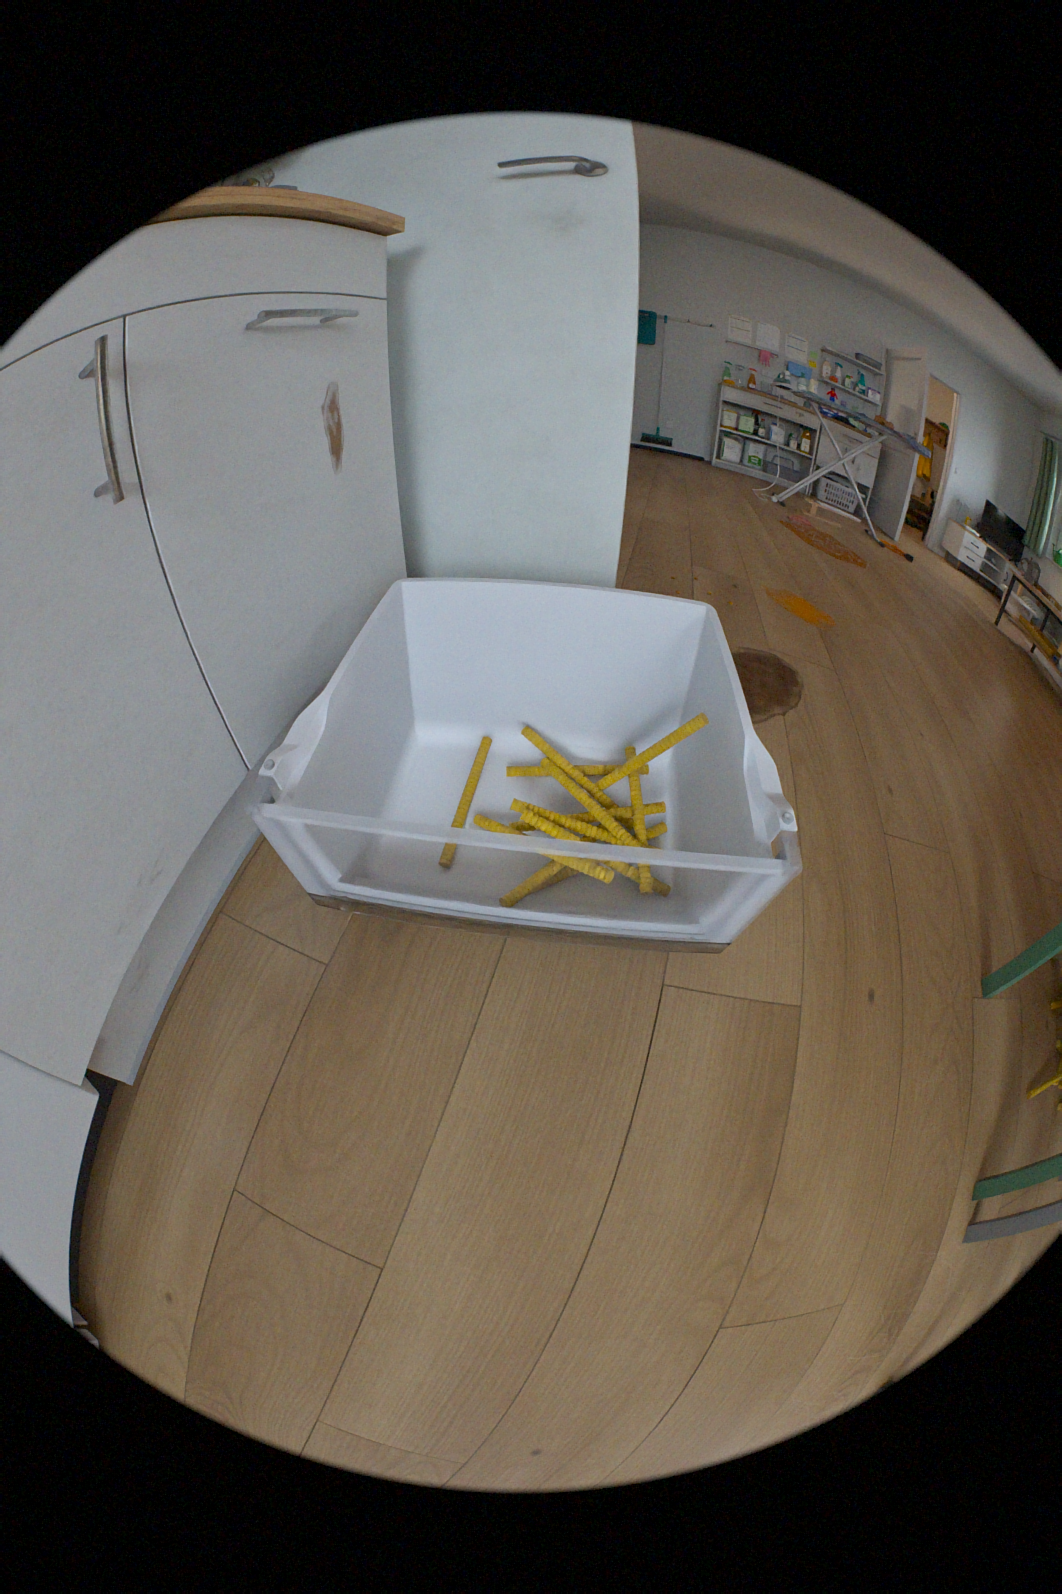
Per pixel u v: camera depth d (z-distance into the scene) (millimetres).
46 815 234
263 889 582
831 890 582
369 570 640
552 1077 446
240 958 515
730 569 1303
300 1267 265
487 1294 271
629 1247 309
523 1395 155
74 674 238
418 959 532
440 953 538
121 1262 160
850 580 1443
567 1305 260
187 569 327
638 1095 429
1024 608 1777
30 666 189
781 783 712
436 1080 441
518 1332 234
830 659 987
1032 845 607
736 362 2343
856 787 711
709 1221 319
